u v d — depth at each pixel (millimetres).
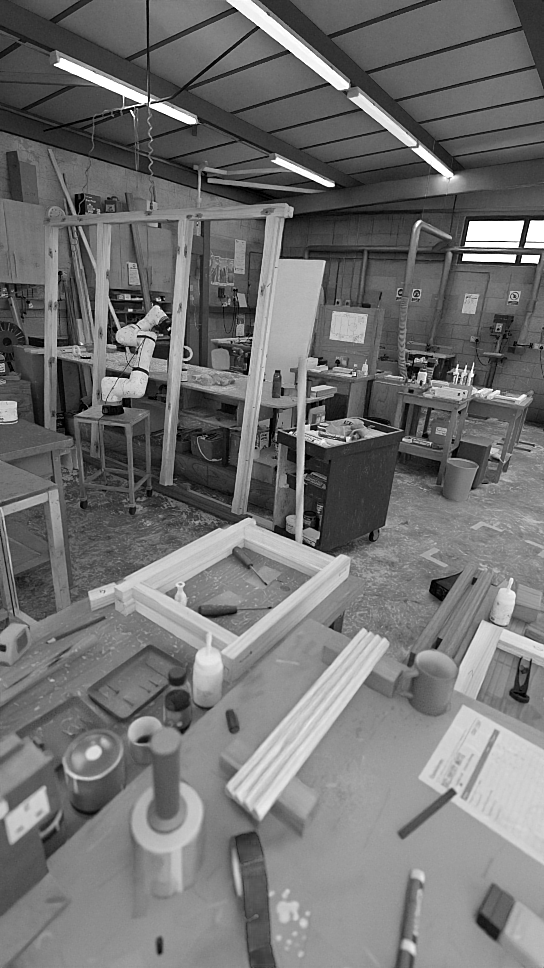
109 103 4930
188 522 3397
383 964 543
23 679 937
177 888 589
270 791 670
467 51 3891
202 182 7324
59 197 5648
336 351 5225
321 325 5235
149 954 537
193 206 7317
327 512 2737
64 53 3587
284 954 546
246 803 652
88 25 3579
